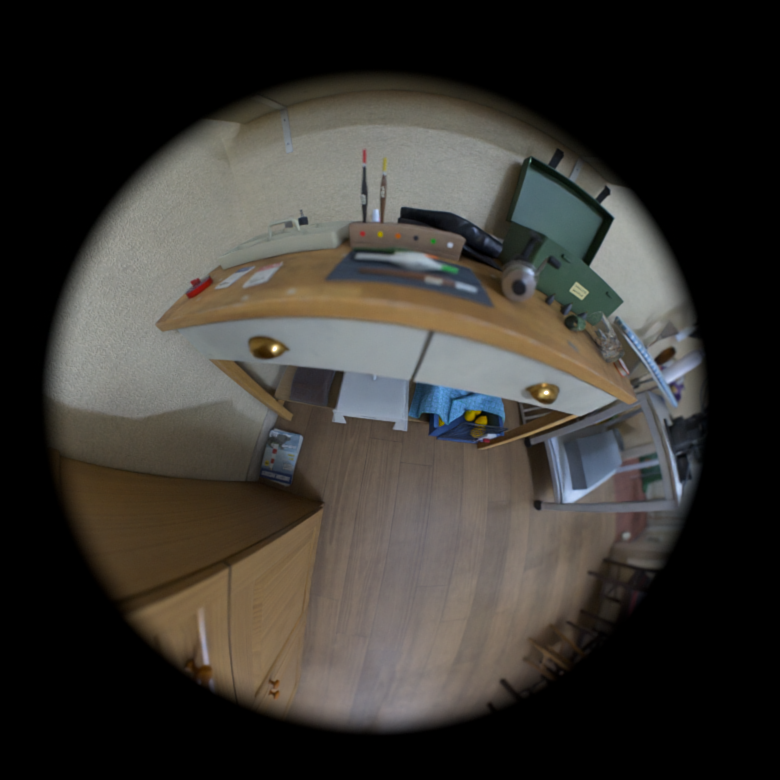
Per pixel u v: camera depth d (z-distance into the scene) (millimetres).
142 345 183
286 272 206
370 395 608
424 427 928
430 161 182
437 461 844
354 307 171
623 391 139
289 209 334
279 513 420
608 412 335
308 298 164
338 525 690
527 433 520
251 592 151
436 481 796
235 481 574
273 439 825
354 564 601
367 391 615
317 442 873
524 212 205
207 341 264
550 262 134
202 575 86
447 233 215
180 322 189
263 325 221
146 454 211
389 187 276
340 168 222
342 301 165
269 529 295
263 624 144
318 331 228
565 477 567
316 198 310
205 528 179
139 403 196
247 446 689
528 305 199
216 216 222
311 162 195
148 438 222
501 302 186
